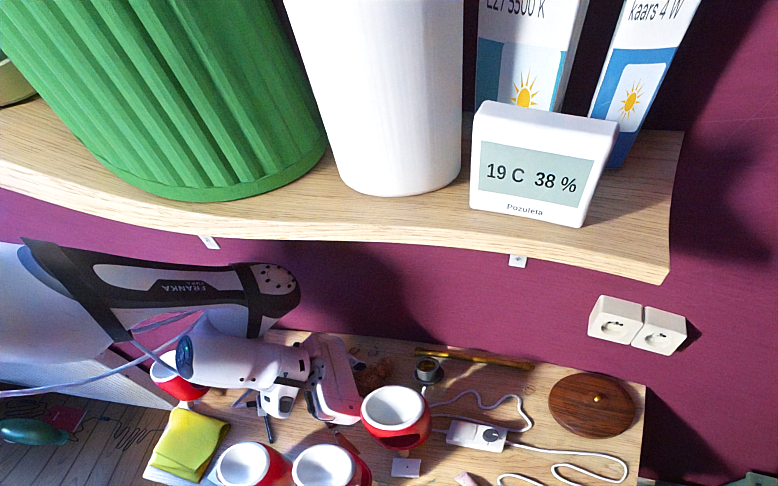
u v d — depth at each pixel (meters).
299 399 0.678
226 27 0.196
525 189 0.203
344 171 0.226
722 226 0.317
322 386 0.549
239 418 0.669
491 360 0.681
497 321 0.601
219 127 0.209
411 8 0.164
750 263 0.347
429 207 0.232
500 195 0.212
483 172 0.199
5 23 0.195
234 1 0.197
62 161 0.244
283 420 0.666
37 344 0.282
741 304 0.405
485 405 0.673
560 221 0.221
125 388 1.115
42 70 0.203
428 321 0.638
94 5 0.182
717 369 0.565
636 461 0.644
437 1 0.168
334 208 0.233
